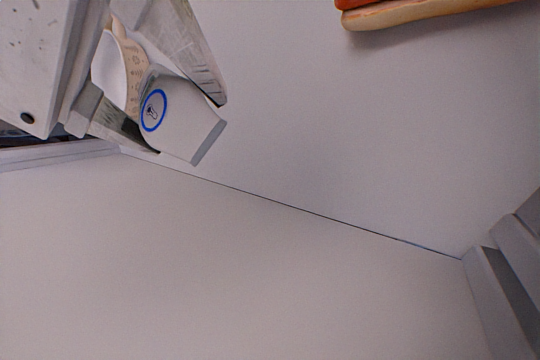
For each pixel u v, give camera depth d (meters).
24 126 0.098
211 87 0.082
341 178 0.165
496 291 0.092
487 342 0.084
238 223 0.176
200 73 0.076
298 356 0.081
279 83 0.180
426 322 0.092
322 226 0.169
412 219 0.140
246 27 0.188
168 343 0.086
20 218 0.194
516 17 0.095
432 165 0.127
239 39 0.196
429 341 0.085
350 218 0.168
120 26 0.267
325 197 0.178
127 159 0.427
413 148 0.131
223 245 0.148
